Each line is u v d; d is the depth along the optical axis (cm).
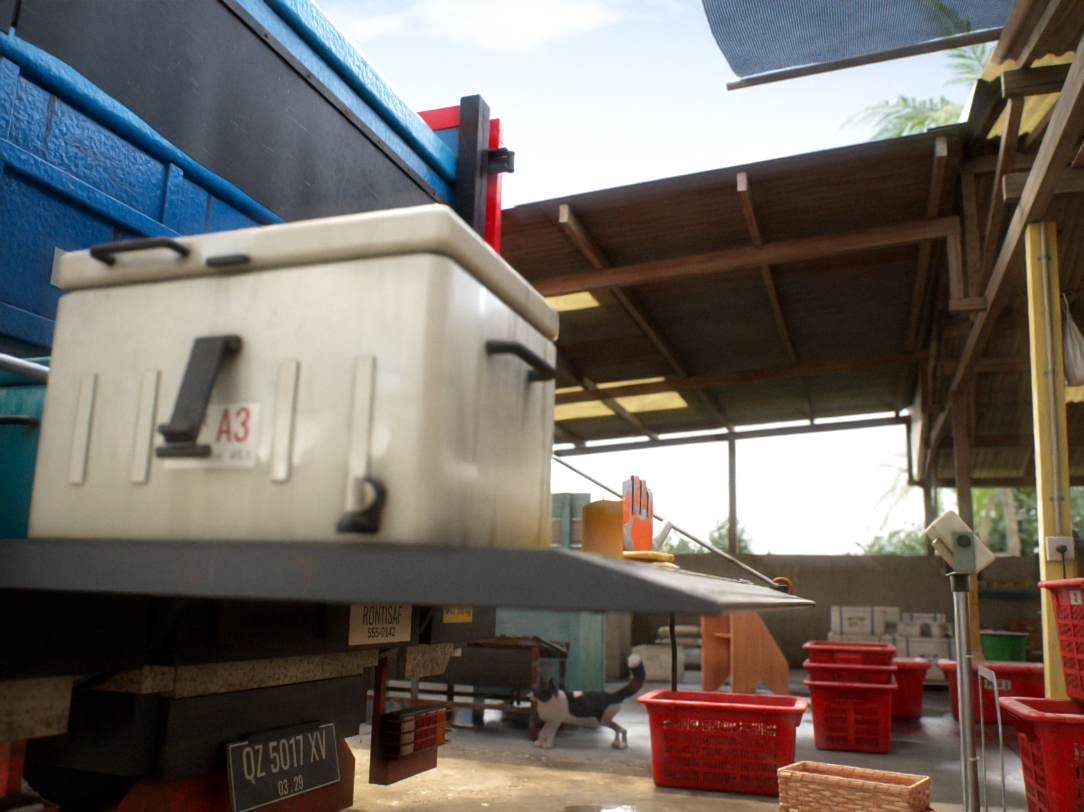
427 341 100.6
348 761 228.2
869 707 427.2
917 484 958.1
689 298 620.0
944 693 708.4
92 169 246.0
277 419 104.3
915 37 347.7
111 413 113.2
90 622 135.8
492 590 90.8
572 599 88.0
